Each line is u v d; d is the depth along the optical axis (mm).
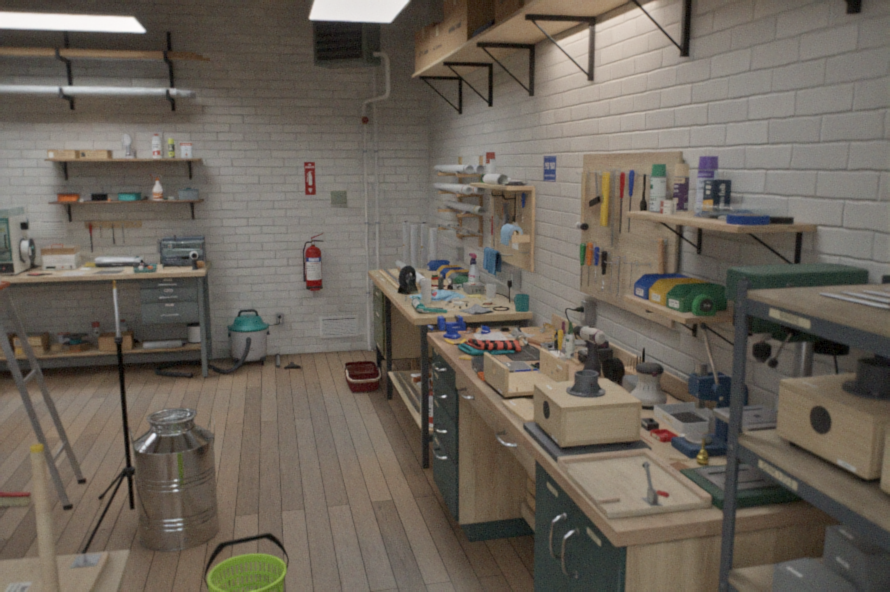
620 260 3190
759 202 2366
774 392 2335
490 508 3571
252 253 6926
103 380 6302
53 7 6237
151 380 6297
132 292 6749
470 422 3475
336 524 3770
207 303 6833
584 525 2033
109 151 6422
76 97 6386
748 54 2387
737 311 1640
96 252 6626
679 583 1878
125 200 6411
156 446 3455
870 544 1623
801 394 1558
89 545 3478
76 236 6568
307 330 7159
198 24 6503
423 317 4289
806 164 2153
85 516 3866
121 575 1914
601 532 1927
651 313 3001
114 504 4001
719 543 1885
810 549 1952
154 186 6642
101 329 6742
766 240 2341
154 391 5991
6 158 6345
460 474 3507
